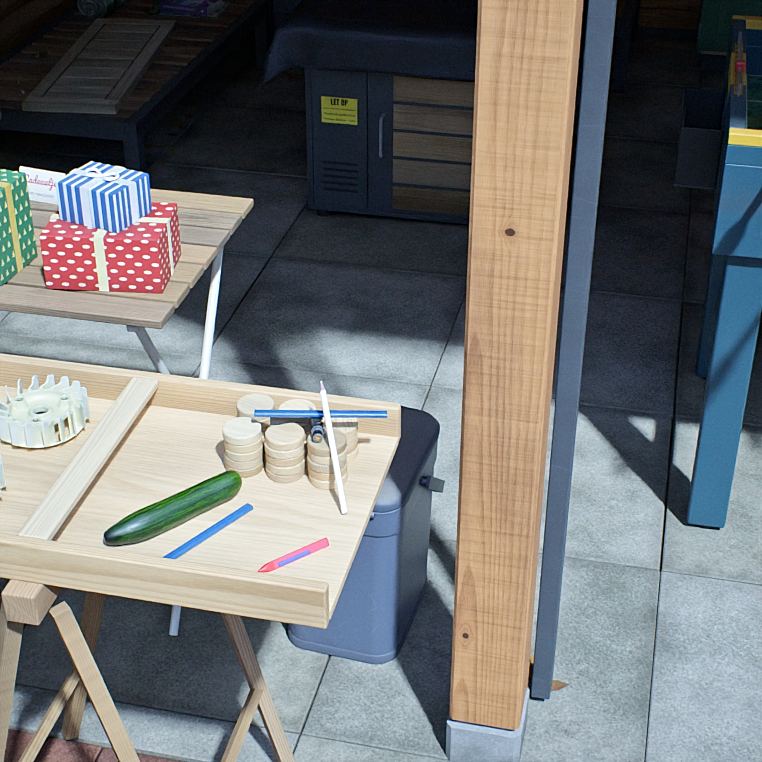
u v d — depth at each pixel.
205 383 1.918
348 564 1.650
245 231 4.151
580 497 2.993
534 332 1.874
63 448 1.860
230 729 2.404
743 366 2.666
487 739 2.296
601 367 3.468
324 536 1.696
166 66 4.609
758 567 2.789
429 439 2.483
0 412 1.866
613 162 4.624
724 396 2.710
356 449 1.838
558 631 2.623
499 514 2.050
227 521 1.710
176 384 1.925
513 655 2.190
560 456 2.161
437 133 3.992
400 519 2.363
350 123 4.039
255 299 3.776
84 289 2.279
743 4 5.211
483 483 2.027
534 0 1.638
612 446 3.163
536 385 1.918
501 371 1.919
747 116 2.818
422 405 3.320
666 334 3.614
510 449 1.984
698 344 3.568
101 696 1.727
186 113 5.004
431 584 2.741
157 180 4.483
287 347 3.551
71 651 1.685
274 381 3.405
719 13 5.248
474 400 1.954
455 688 2.257
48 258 2.254
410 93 3.942
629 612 2.670
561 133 1.718
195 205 2.576
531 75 1.687
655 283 3.864
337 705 2.454
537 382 1.915
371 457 1.843
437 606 2.684
